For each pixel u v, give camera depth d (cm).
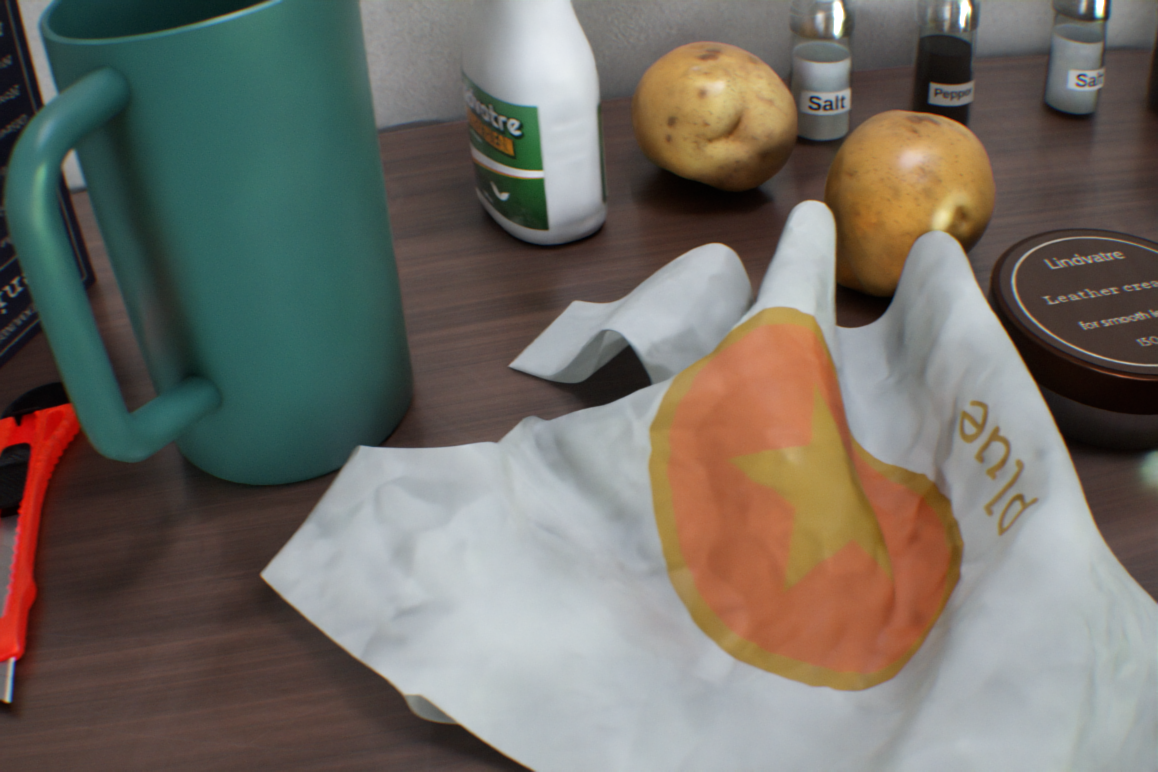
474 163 57.4
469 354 49.7
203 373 40.7
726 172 55.4
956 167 47.2
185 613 39.4
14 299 51.6
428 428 46.2
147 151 34.9
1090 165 59.4
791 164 60.6
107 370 34.8
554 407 46.6
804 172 59.9
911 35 70.2
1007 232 54.5
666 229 56.3
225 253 37.4
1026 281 44.6
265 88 34.7
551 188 53.4
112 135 34.8
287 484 44.2
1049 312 43.0
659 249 55.0
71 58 33.5
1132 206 56.0
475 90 53.3
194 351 40.1
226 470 43.8
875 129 48.7
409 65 65.8
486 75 51.8
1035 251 46.2
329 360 41.6
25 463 44.4
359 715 35.8
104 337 52.8
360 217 40.1
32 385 50.4
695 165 55.2
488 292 53.2
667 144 55.2
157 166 35.2
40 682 37.2
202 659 37.8
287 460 43.3
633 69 68.6
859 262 48.7
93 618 39.4
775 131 54.4
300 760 34.6
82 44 32.9
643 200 58.6
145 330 40.8
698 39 68.1
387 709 35.9
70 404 47.5
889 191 47.1
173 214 36.4
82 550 42.1
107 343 52.4
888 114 49.7
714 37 68.2
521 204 54.3
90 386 34.3
